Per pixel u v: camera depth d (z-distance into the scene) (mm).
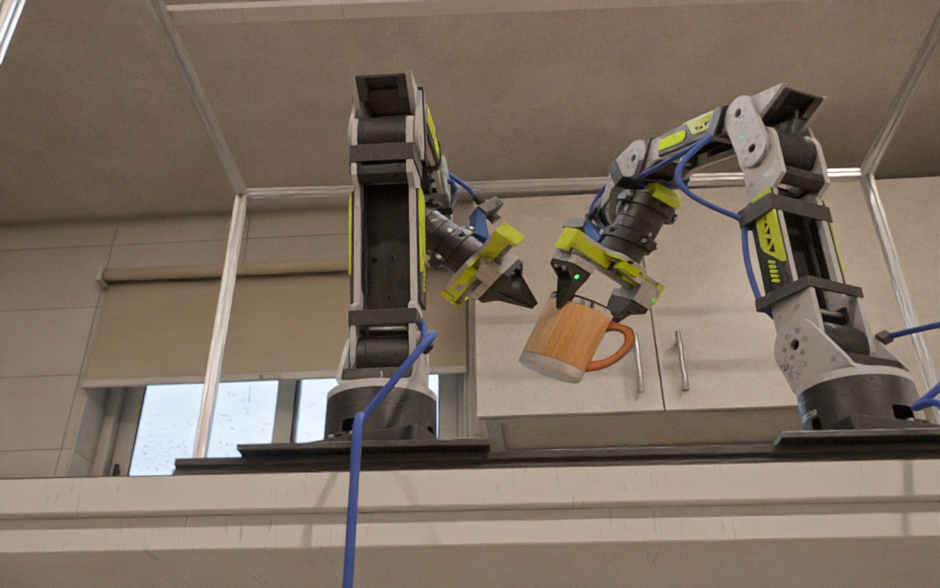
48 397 2703
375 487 733
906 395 810
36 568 883
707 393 2192
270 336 2737
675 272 2388
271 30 2343
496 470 736
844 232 2416
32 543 730
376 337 914
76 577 916
